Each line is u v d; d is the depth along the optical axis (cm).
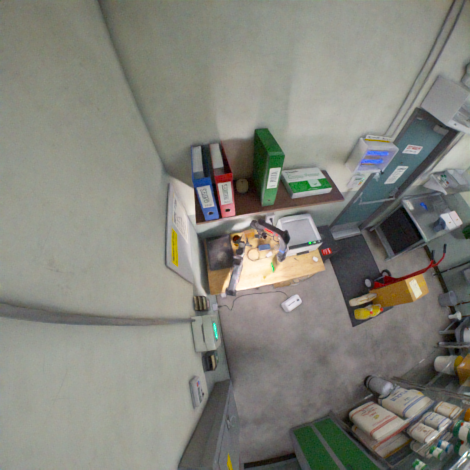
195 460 27.6
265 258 162.5
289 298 202.6
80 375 16.9
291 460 102.0
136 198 52.1
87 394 16.3
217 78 52.6
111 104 36.3
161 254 67.1
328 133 83.6
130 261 43.0
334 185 104.5
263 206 97.0
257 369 171.4
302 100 65.0
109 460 11.9
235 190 103.6
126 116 45.9
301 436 111.5
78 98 23.1
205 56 44.0
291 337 187.7
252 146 87.3
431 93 49.6
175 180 98.6
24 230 14.2
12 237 12.2
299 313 201.4
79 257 24.7
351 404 136.4
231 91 58.5
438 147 97.2
